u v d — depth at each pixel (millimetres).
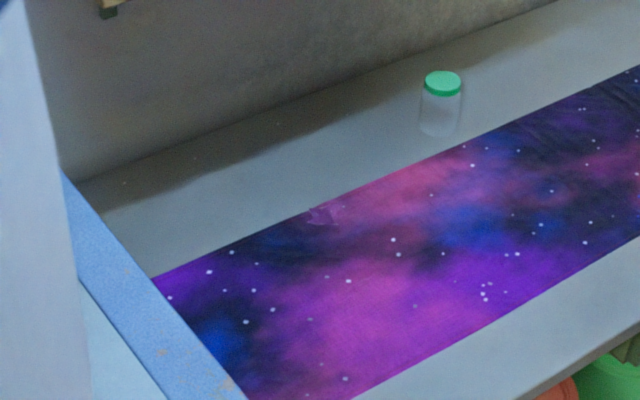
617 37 1984
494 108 1793
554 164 1679
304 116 1757
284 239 1526
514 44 1951
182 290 1441
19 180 323
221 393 777
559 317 1425
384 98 1804
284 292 1444
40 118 356
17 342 332
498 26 1998
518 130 1745
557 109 1795
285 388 1317
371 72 1864
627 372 1934
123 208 1567
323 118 1755
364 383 1327
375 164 1666
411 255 1507
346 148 1695
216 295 1436
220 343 1370
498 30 1987
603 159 1693
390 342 1381
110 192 1594
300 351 1364
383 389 1321
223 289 1445
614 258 1517
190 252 1500
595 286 1472
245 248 1509
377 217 1568
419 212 1579
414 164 1667
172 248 1505
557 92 1836
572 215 1585
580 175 1659
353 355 1362
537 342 1389
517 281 1473
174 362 799
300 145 1697
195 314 1408
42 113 360
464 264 1497
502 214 1581
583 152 1705
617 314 1432
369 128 1738
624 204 1608
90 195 1587
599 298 1454
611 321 1422
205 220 1553
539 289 1463
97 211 1560
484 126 1752
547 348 1381
